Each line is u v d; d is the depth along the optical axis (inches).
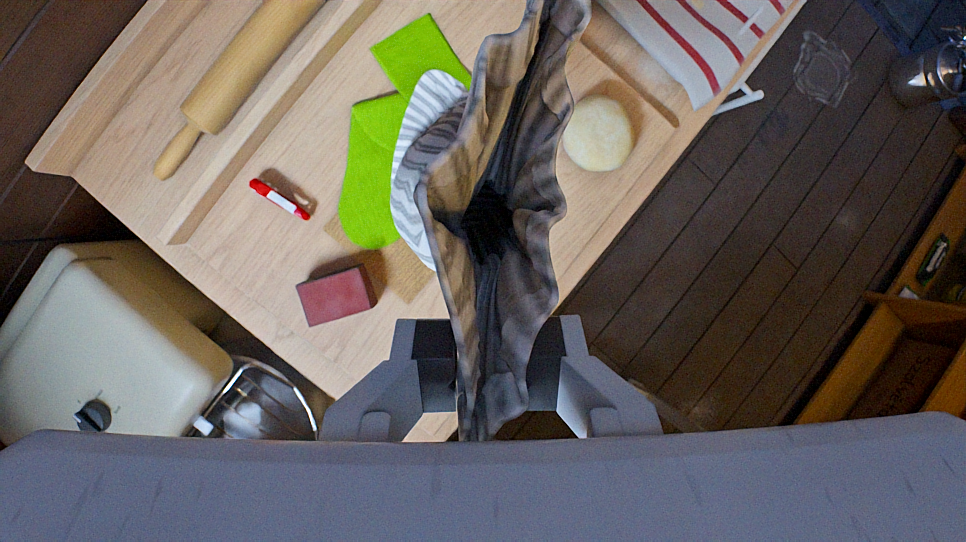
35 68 19.30
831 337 70.00
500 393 5.03
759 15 26.77
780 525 3.23
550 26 5.52
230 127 26.40
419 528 3.33
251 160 25.98
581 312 65.25
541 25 6.06
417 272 27.20
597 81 27.77
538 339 5.31
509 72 4.69
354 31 25.87
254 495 3.50
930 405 51.19
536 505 3.45
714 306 67.36
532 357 5.12
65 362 25.35
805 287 68.87
